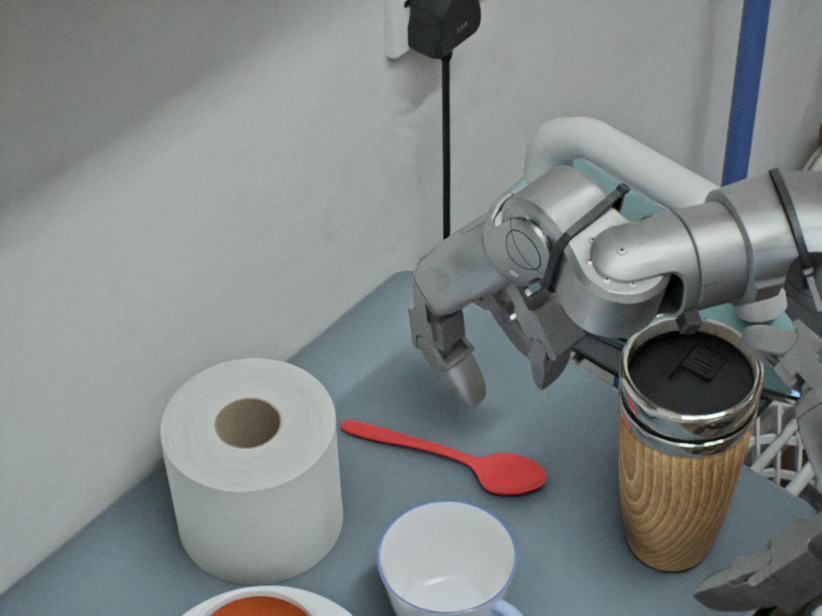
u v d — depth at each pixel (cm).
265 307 127.0
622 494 114.2
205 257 118.6
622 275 98.3
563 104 147.1
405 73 126.7
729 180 164.7
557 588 116.9
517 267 103.1
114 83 103.6
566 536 119.8
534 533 120.0
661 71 158.2
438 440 125.8
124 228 110.6
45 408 113.0
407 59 126.0
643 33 152.1
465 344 115.9
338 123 123.2
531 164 132.4
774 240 100.0
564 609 115.8
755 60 154.8
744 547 118.8
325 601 114.7
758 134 182.4
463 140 137.3
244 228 120.4
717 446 106.1
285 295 128.3
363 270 135.0
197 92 109.8
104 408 117.8
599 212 99.6
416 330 114.9
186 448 113.0
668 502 110.4
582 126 127.9
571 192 100.7
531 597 116.5
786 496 121.7
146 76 105.4
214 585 117.7
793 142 191.0
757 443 216.1
